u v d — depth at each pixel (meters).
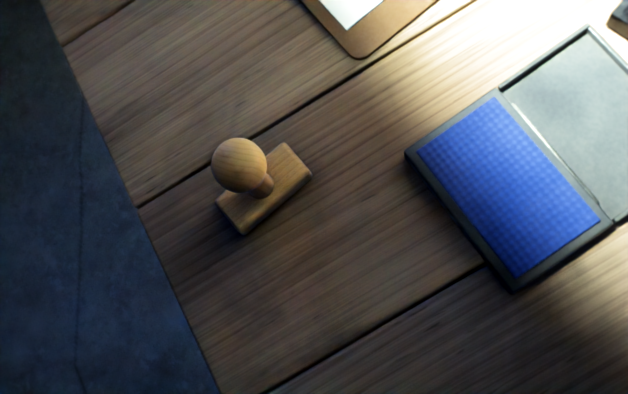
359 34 0.407
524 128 0.359
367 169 0.385
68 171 1.327
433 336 0.351
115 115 0.436
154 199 0.414
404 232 0.370
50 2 0.476
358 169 0.386
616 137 0.354
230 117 0.416
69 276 1.262
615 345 0.329
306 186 0.391
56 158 1.342
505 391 0.335
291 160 0.380
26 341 1.246
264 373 0.367
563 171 0.348
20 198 1.337
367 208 0.379
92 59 0.453
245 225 0.376
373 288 0.365
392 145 0.385
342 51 0.410
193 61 0.433
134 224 1.260
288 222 0.388
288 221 0.388
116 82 0.443
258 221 0.382
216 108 0.420
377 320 0.360
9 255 1.306
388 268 0.366
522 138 0.355
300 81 0.411
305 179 0.380
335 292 0.370
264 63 0.421
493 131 0.360
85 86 0.448
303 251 0.381
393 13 0.405
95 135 1.336
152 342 1.187
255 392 0.365
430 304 0.356
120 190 1.287
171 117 0.426
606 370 0.327
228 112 0.417
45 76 1.406
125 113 0.435
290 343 0.368
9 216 1.331
